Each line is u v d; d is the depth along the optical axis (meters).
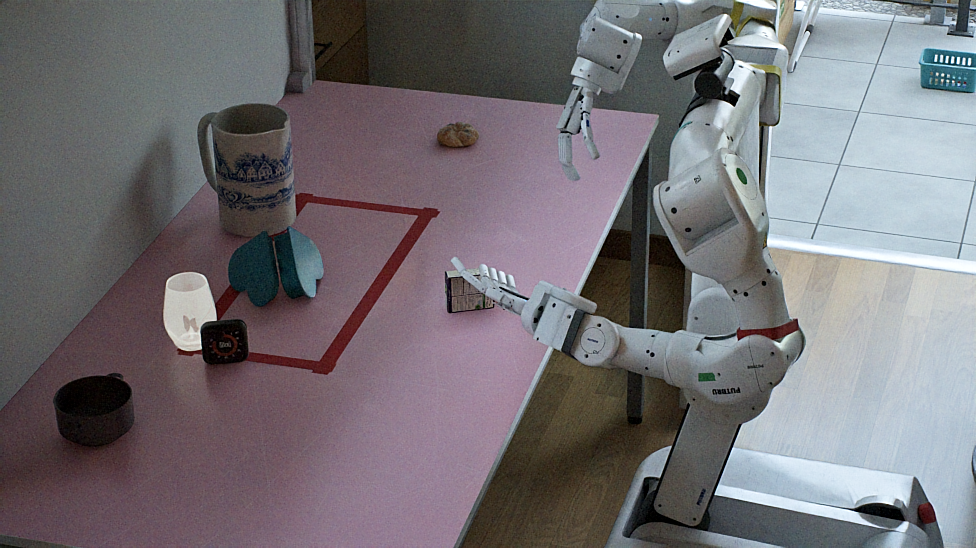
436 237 3.739
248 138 3.633
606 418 4.596
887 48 6.570
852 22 6.780
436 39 5.155
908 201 5.570
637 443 4.502
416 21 5.149
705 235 3.076
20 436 3.150
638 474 3.737
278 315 3.484
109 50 3.453
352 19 4.956
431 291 3.555
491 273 3.421
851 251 5.301
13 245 3.192
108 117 3.482
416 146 4.100
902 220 5.468
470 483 3.022
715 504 3.661
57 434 3.154
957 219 5.470
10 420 3.192
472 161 4.033
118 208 3.568
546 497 4.319
